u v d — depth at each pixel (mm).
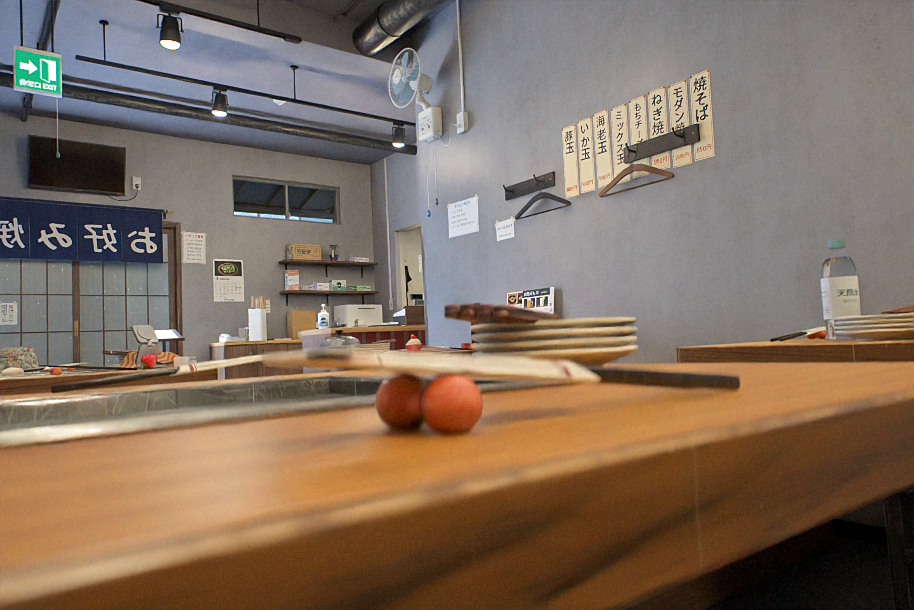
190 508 133
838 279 1369
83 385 683
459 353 2777
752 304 2550
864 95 2242
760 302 2525
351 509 129
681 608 1684
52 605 97
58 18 4093
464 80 4005
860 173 2250
